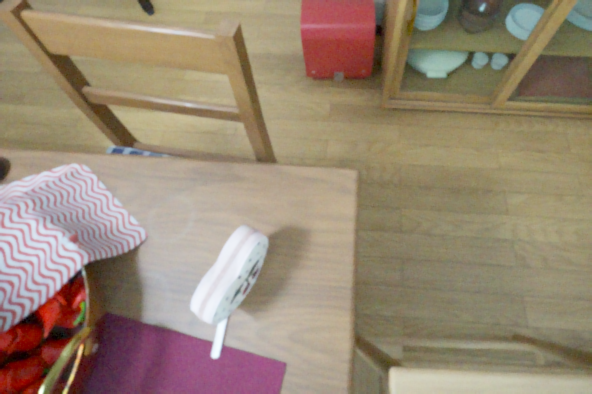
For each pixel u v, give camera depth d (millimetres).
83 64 1553
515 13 1132
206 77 1512
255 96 686
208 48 582
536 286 1097
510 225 1191
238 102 668
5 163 580
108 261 503
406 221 1200
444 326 1045
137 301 477
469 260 1136
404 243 1164
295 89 1477
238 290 426
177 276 493
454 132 1370
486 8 1125
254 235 440
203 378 433
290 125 1391
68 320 444
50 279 430
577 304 1072
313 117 1408
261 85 1489
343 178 563
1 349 398
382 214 1213
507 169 1292
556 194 1244
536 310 1064
